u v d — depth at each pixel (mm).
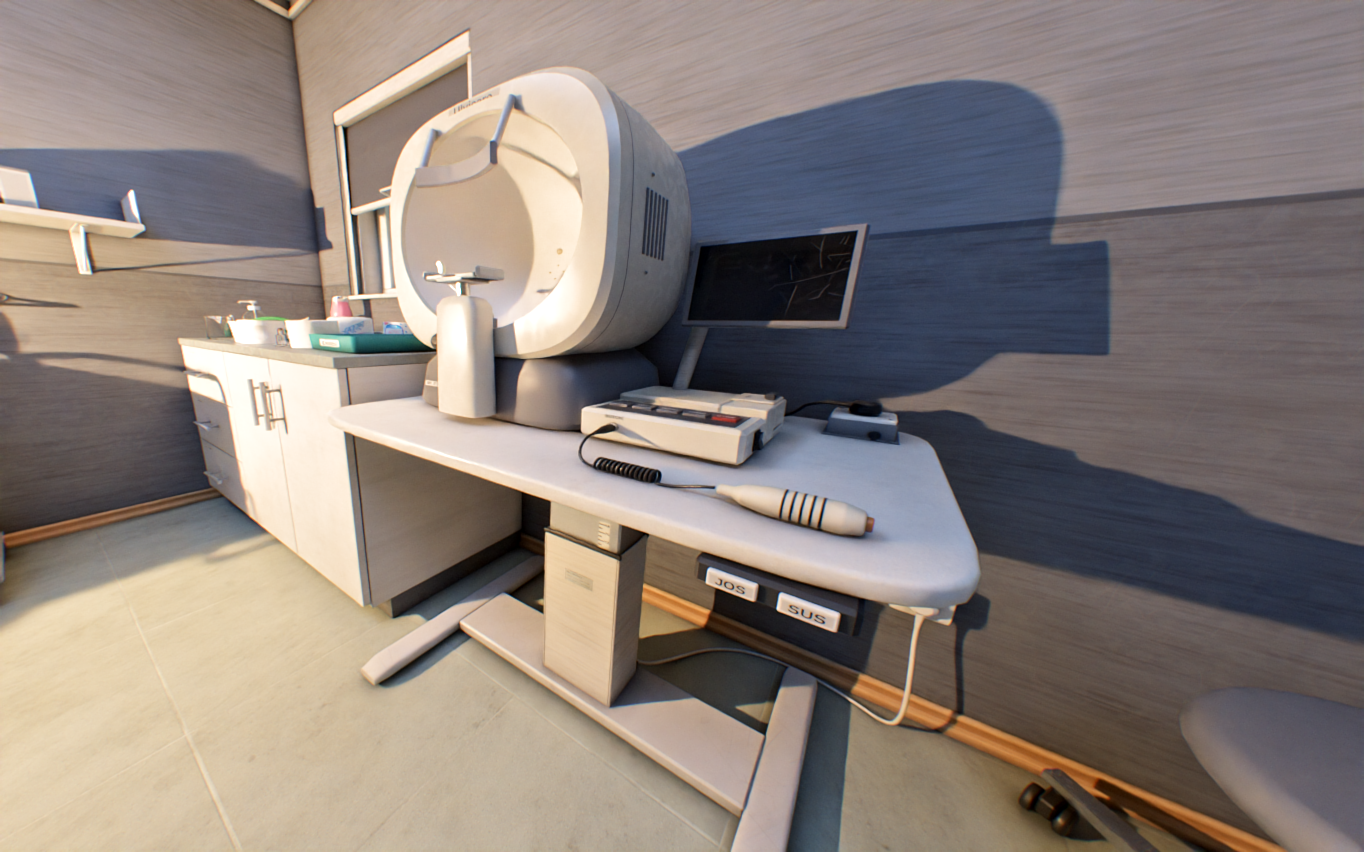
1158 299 534
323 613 1026
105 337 1376
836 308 523
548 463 478
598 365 648
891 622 780
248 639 937
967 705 733
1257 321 495
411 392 941
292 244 1751
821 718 774
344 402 826
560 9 948
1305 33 446
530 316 595
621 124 487
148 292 1437
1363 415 466
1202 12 479
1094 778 647
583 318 546
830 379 766
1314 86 449
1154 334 541
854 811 624
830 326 527
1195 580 558
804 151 726
